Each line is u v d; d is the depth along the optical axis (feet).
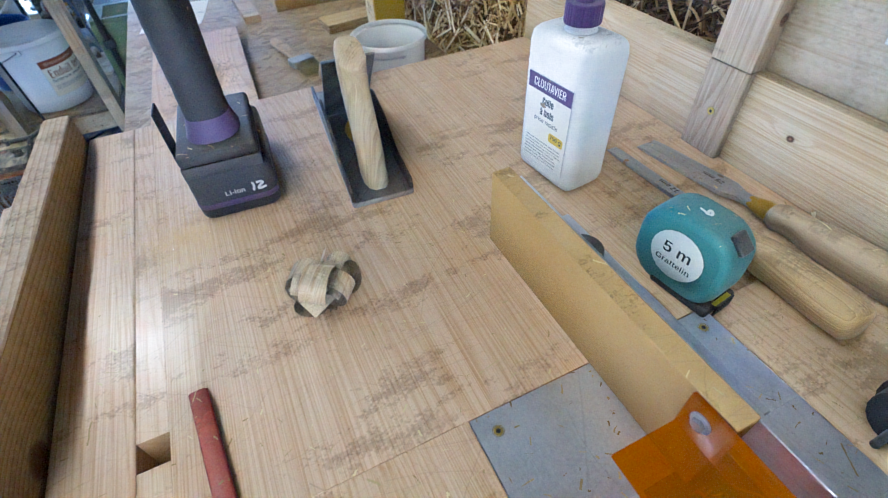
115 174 1.644
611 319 0.908
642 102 1.805
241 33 3.709
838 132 1.228
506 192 1.143
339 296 1.121
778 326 1.104
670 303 1.163
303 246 1.353
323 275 1.085
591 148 1.370
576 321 1.040
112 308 1.217
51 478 0.919
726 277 1.028
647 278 1.222
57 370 1.099
